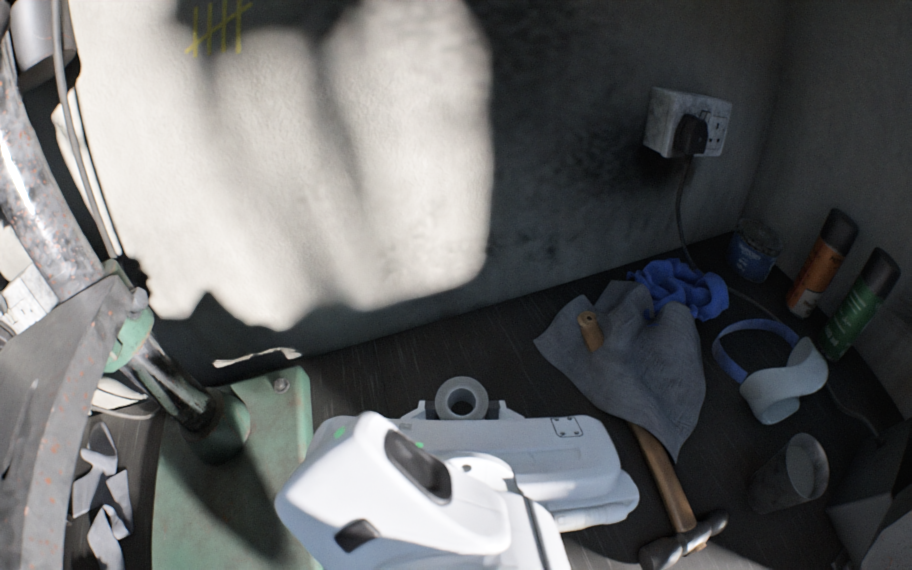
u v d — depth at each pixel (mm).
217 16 154
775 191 436
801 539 154
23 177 75
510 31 236
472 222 372
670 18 240
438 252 385
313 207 301
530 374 372
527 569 83
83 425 73
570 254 455
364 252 354
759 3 212
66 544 170
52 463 50
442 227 364
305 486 101
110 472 272
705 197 467
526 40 245
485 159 323
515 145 321
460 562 85
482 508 104
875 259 190
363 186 304
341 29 201
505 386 364
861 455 165
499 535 93
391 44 222
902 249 173
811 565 126
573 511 144
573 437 195
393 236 353
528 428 209
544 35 244
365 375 391
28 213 86
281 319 376
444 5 208
